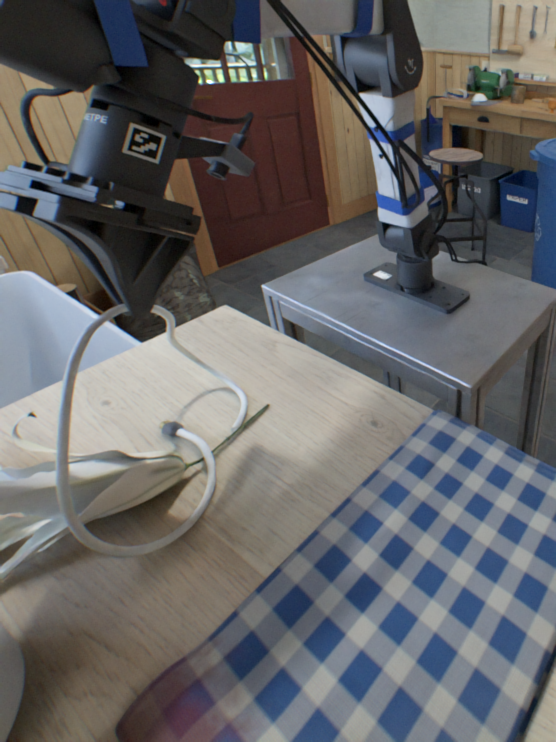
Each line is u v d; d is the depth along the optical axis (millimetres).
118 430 455
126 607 320
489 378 629
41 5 252
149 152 318
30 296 880
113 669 290
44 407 476
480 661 299
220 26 328
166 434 454
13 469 345
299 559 351
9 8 240
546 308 758
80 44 270
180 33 309
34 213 277
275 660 294
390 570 348
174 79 323
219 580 339
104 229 308
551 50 3198
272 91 2586
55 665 290
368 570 347
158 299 1971
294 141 2817
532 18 3174
